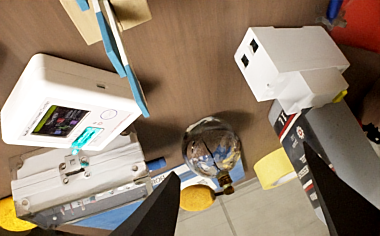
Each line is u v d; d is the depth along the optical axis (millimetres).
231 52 259
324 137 302
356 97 504
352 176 278
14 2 146
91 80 202
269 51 226
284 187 772
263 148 552
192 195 346
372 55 373
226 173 340
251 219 753
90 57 204
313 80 223
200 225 765
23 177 265
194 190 349
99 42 196
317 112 310
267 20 237
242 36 245
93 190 262
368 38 248
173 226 174
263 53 227
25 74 184
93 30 147
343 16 240
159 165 399
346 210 102
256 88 244
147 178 273
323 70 233
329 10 228
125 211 526
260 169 618
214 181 561
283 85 236
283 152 592
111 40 89
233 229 749
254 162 617
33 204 254
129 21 151
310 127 315
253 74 244
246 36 243
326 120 304
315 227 719
